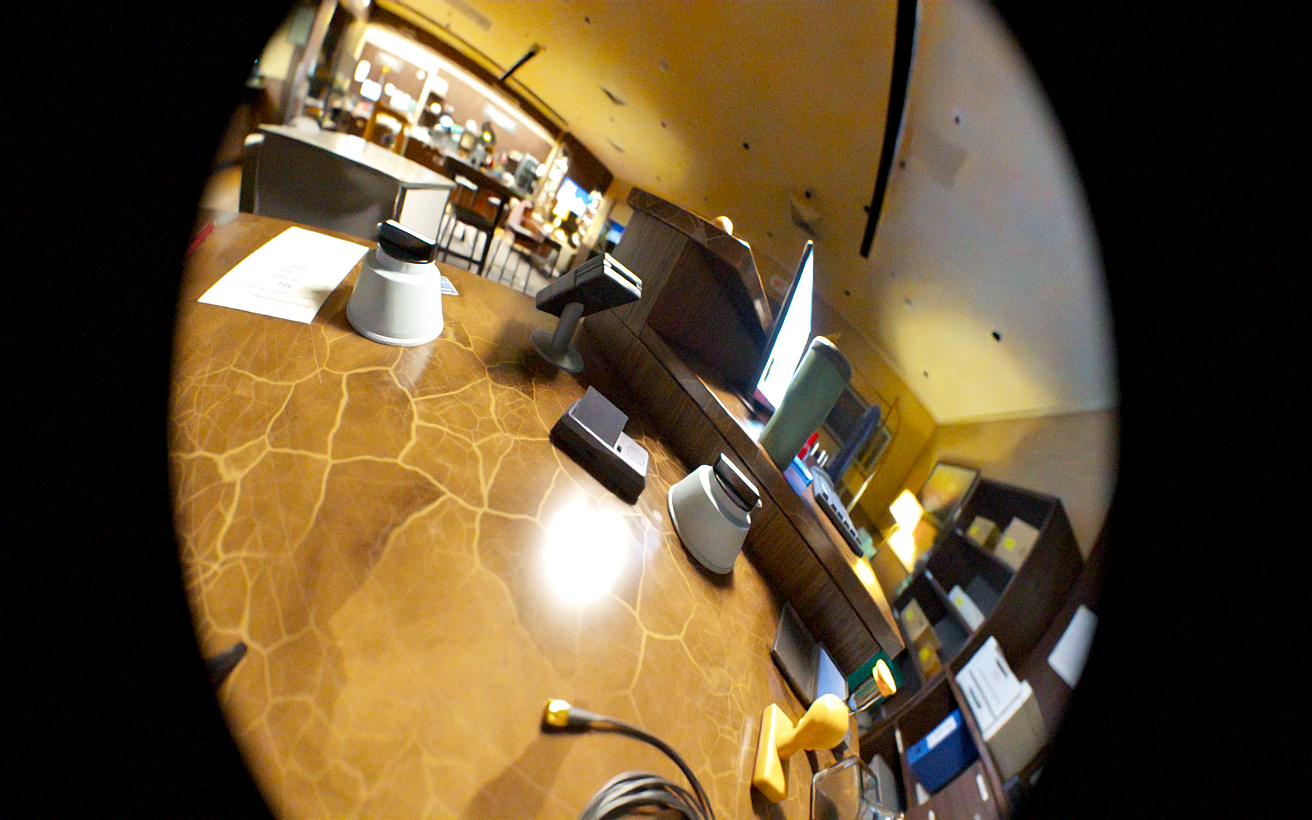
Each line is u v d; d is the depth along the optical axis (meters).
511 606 0.125
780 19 0.746
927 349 1.880
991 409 1.189
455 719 0.069
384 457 0.117
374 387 0.136
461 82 2.955
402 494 0.115
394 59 1.701
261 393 0.052
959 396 1.671
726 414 0.396
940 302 1.319
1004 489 0.616
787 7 0.648
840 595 0.277
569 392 0.340
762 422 0.705
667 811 0.084
